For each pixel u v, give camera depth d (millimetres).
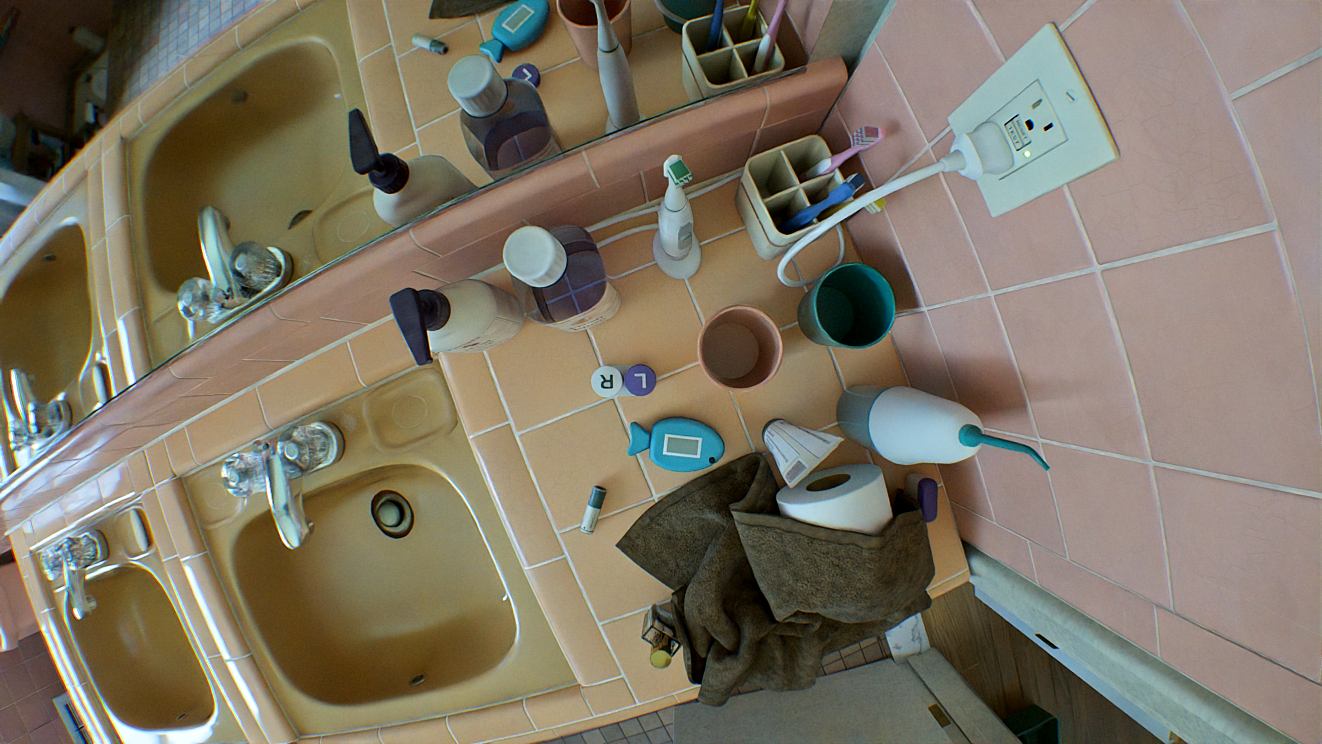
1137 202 193
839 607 449
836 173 459
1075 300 261
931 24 282
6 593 653
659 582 547
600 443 552
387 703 556
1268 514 154
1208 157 147
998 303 341
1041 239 272
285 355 513
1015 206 278
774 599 472
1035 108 226
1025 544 402
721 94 393
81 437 403
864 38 390
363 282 431
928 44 295
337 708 555
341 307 462
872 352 555
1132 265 210
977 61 260
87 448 434
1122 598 277
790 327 557
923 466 551
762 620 493
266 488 508
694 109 401
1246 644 168
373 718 554
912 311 487
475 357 556
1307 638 129
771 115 442
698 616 485
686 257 543
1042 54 206
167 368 402
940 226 379
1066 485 321
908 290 477
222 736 550
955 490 524
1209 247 161
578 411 554
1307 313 121
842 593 442
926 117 336
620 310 557
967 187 325
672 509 535
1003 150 258
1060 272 266
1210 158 146
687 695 542
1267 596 155
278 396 554
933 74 306
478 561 709
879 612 462
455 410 568
